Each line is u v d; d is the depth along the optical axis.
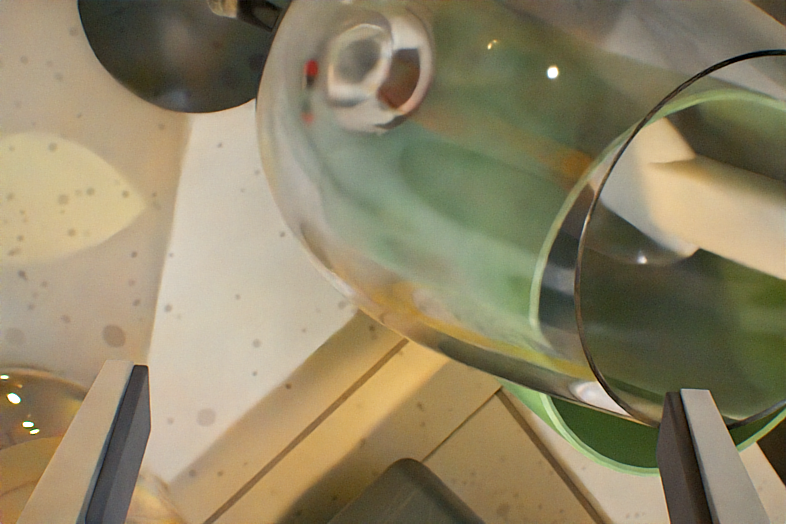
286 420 0.458
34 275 0.408
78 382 0.424
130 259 0.419
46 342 0.416
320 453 0.468
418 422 0.481
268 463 0.461
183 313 0.431
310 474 0.469
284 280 0.442
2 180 0.396
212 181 0.422
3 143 0.392
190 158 0.417
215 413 0.447
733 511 0.173
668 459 0.193
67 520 0.166
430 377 0.477
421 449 0.485
